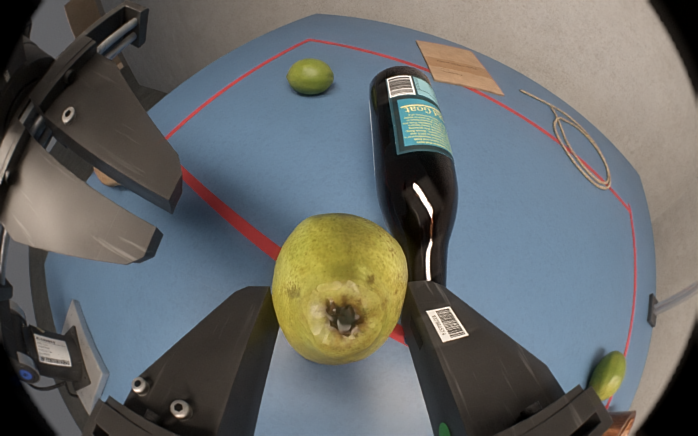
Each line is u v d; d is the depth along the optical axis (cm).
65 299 14.9
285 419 13.0
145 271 19.0
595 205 21.9
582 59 29.3
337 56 38.8
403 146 16.9
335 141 26.9
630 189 23.5
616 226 19.8
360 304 6.5
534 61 42.1
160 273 19.0
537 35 35.0
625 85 21.3
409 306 8.7
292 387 14.6
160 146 5.7
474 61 39.7
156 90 225.5
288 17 73.4
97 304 16.1
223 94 34.0
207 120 30.5
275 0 67.1
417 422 12.6
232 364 5.2
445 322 6.8
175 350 5.2
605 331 12.7
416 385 14.5
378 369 15.4
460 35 50.9
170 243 20.7
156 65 166.6
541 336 14.9
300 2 64.9
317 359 7.2
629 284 14.6
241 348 5.9
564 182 23.9
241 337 6.3
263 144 27.1
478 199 22.7
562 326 14.9
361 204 22.7
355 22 51.6
